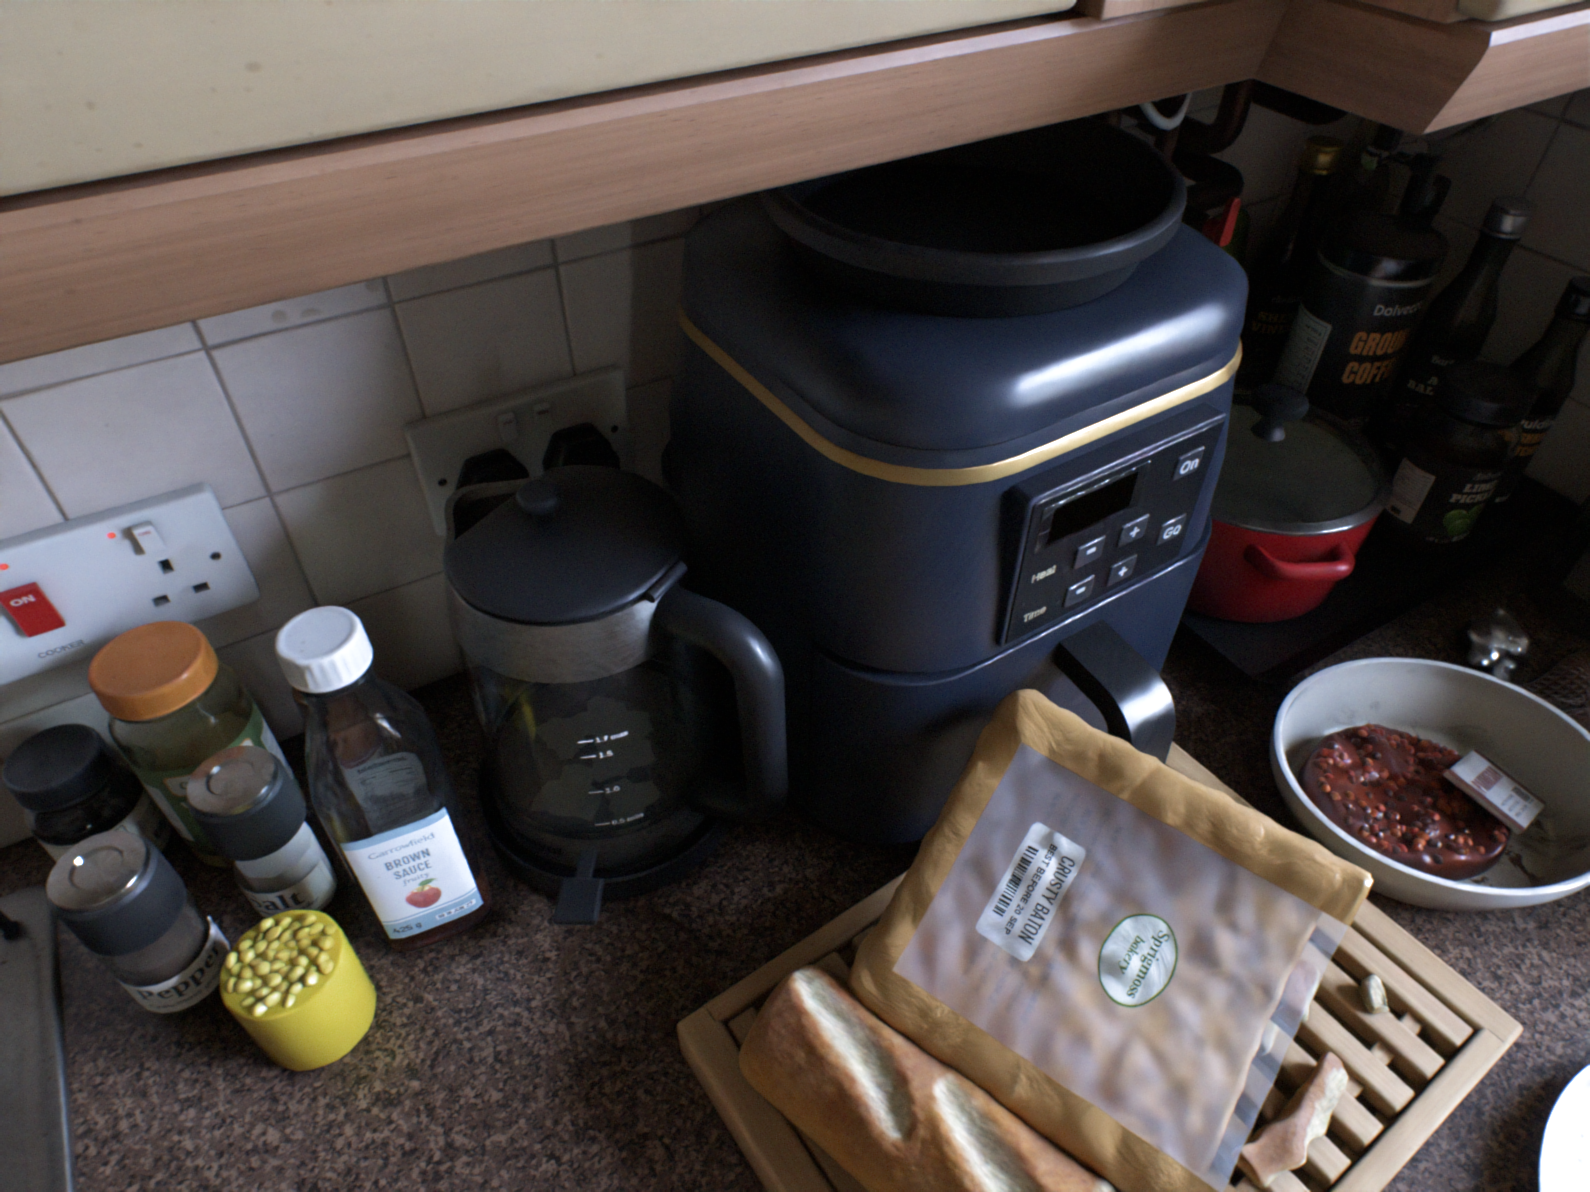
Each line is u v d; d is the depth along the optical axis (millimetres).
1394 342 853
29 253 234
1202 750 735
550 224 312
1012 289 466
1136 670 571
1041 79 362
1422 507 856
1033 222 554
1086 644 581
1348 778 677
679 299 586
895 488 476
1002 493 482
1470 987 570
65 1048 576
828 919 637
